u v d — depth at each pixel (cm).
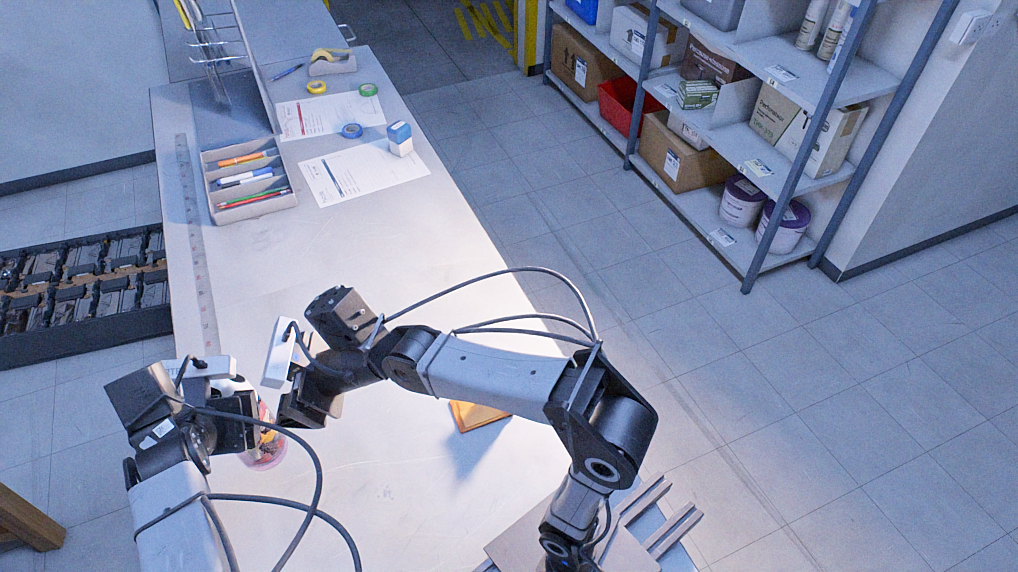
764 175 228.5
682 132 274.3
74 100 282.5
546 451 106.9
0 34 254.6
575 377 61.6
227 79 192.2
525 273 263.4
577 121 343.2
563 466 105.0
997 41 186.1
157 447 60.3
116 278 240.4
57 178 302.5
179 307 129.1
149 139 308.4
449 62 388.7
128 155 309.2
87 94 283.1
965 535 188.3
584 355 61.5
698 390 223.5
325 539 96.6
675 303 252.0
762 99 239.4
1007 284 259.6
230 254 139.9
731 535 188.1
